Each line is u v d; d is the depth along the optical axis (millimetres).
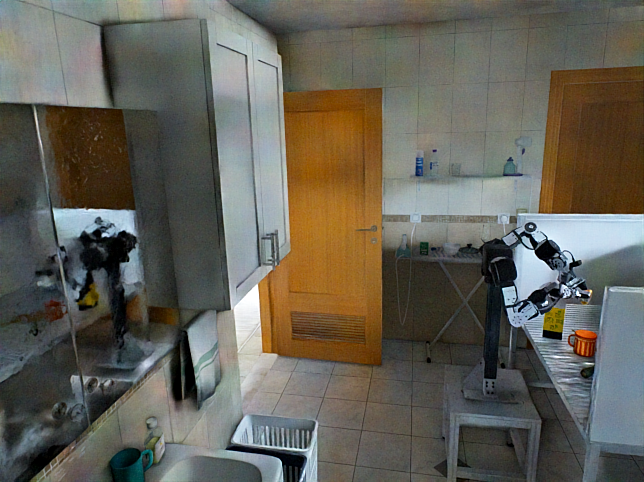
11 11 929
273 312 3643
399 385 3226
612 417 1519
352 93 3037
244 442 2176
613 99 3153
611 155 3247
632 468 2399
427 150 3484
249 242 1486
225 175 1267
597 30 3067
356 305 3408
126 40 1191
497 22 3176
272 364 3562
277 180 1773
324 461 2516
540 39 3149
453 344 3799
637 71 3067
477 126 3369
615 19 3031
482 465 2452
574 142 3268
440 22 3249
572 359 2091
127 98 1230
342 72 3470
